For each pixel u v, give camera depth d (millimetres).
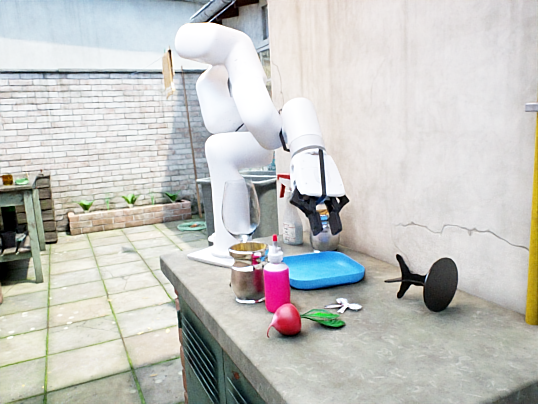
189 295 967
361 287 919
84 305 3176
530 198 727
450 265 802
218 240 1158
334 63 1172
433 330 718
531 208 698
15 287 3634
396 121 988
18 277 3889
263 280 858
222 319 800
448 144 865
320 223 868
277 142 1007
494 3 741
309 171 901
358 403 543
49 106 5366
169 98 5959
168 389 2094
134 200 5841
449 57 838
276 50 1454
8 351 2551
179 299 1177
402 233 1016
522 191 738
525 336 684
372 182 1091
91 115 5578
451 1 818
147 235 5201
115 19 6650
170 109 5985
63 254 4564
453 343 674
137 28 6798
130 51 6802
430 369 608
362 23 1051
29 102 5272
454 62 829
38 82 5283
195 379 1122
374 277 973
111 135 5714
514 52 721
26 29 6187
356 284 937
